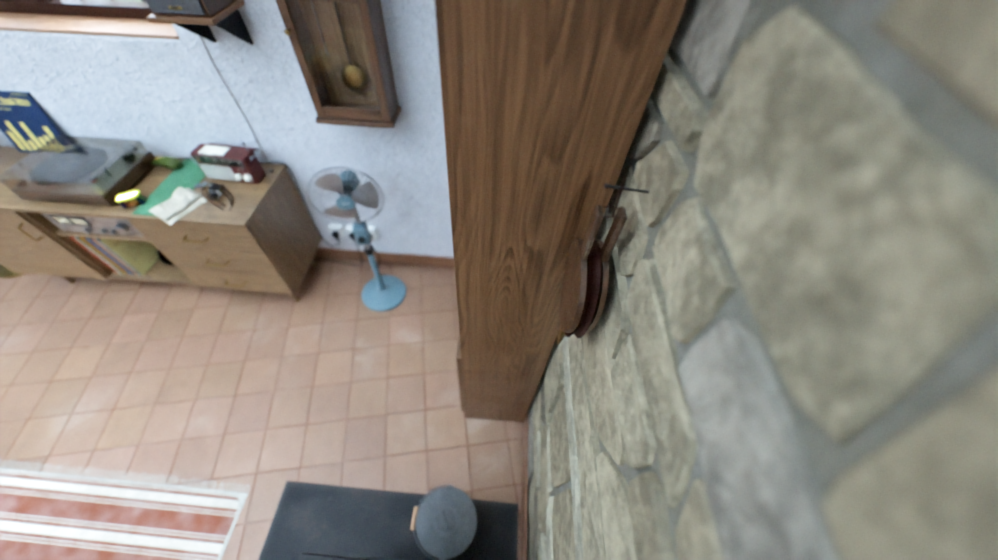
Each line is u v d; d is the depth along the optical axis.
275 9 1.348
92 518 1.602
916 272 0.194
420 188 1.974
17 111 1.770
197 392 1.949
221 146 1.736
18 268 2.115
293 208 2.008
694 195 0.436
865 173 0.222
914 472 0.186
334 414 1.890
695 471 0.390
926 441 0.182
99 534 1.568
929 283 0.188
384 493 1.677
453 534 1.390
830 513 0.226
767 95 0.308
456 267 0.875
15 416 1.861
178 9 1.193
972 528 0.162
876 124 0.220
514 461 1.768
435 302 2.317
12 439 1.795
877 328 0.211
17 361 2.038
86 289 2.338
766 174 0.305
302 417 1.878
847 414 0.225
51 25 1.501
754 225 0.314
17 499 1.641
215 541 1.560
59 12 1.557
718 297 0.360
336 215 1.725
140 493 1.663
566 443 0.979
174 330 2.170
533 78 0.511
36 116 1.780
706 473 0.349
